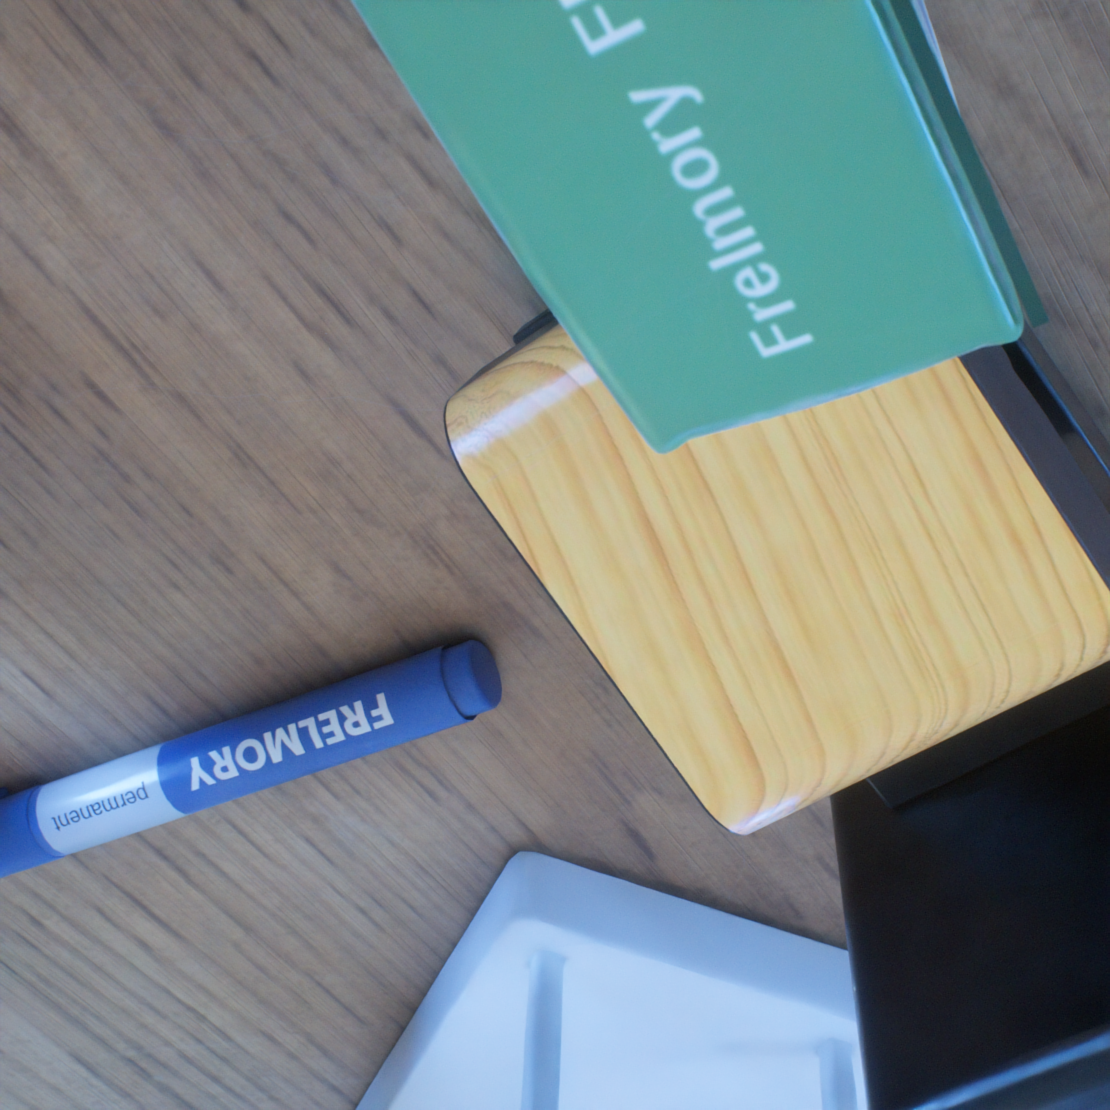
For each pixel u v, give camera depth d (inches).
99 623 10.99
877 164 4.59
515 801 11.85
